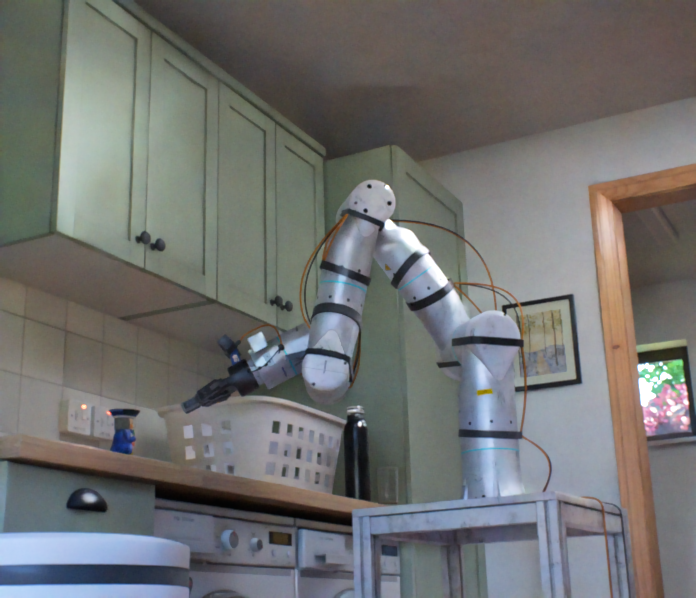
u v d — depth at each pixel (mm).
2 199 2470
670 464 5490
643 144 3751
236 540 2340
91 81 2579
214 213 2960
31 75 2533
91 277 2678
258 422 2821
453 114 3787
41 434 2678
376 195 2314
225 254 2977
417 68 3468
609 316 3632
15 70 2565
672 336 5653
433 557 3261
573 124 3890
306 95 3622
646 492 3464
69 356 2818
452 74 3512
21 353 2662
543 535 1956
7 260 2540
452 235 3887
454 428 3592
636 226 4918
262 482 2402
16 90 2545
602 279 3673
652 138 3741
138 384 3058
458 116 3803
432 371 3500
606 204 3746
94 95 2580
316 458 3026
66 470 1910
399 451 3230
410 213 3556
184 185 2864
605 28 3265
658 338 5684
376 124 3846
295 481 2918
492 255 3914
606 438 3548
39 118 2482
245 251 3091
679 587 5319
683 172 3638
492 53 3390
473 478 2226
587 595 3448
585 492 3535
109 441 2905
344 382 2230
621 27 3262
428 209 3712
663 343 5695
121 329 3030
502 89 3620
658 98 3714
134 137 2684
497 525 2016
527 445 3669
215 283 2907
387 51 3360
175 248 2779
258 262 3147
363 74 3495
